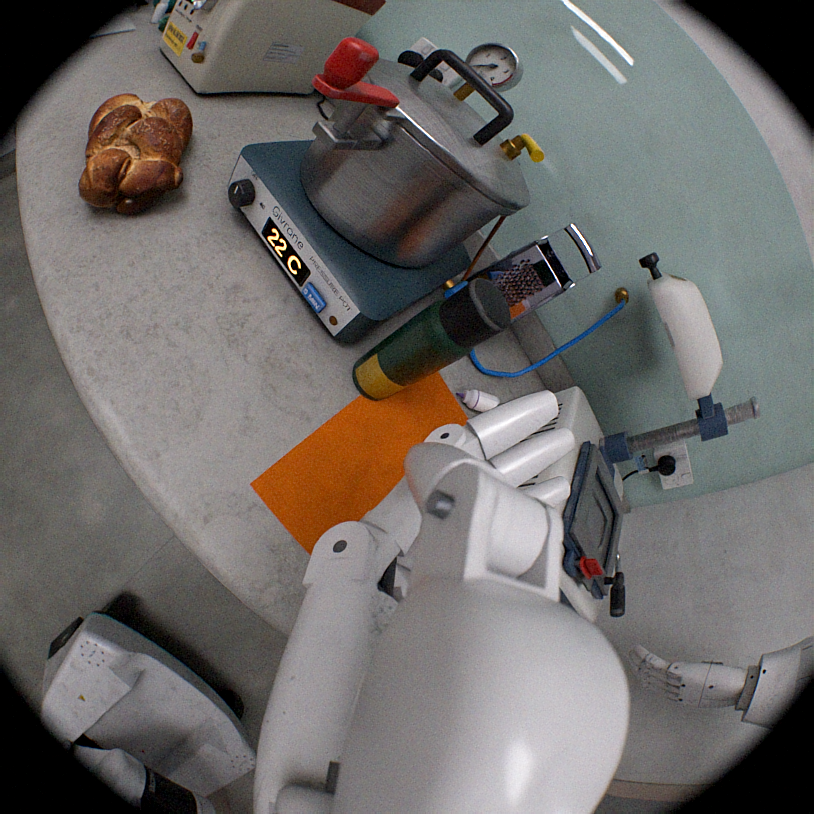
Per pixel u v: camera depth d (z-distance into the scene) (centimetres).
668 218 34.8
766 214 23.0
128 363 20.4
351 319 29.9
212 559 21.2
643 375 51.6
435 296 48.3
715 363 28.5
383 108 16.2
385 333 39.5
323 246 27.5
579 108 31.9
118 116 14.7
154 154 19.2
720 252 32.0
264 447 26.7
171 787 16.5
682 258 36.9
